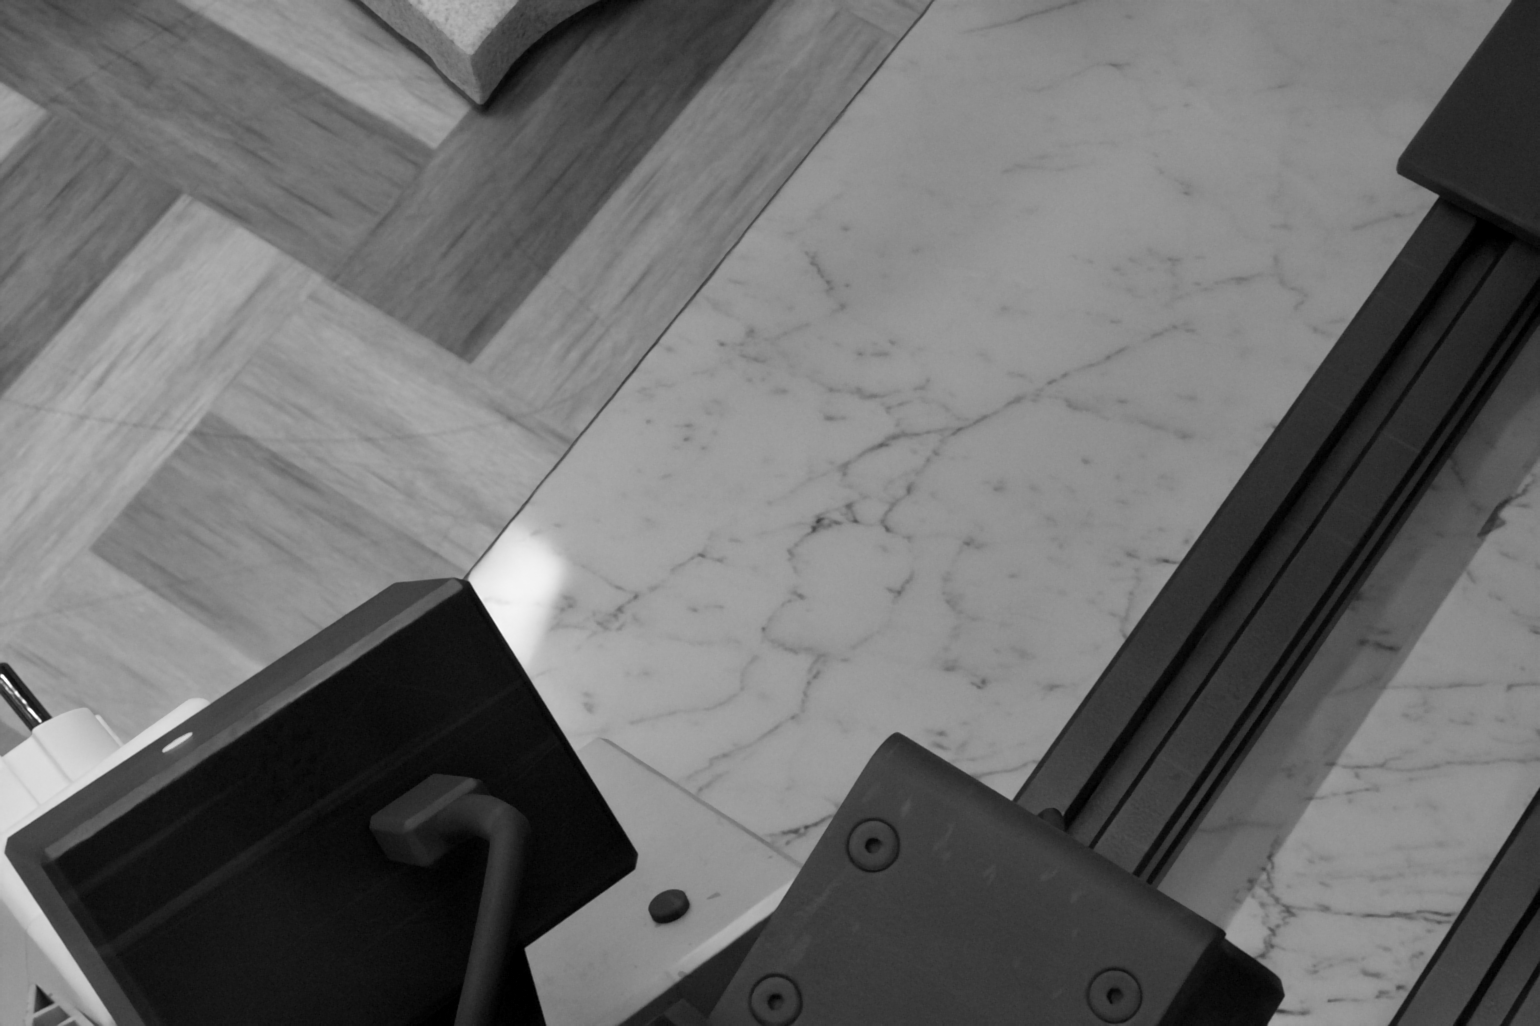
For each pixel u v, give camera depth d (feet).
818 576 2.395
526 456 2.446
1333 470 2.325
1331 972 2.240
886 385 2.466
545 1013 1.574
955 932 1.299
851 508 2.419
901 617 2.377
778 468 2.437
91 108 2.607
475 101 2.569
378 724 1.409
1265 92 2.574
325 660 1.412
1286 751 2.317
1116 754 2.220
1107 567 2.389
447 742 1.420
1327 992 2.234
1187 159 2.548
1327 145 2.549
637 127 2.578
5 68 2.628
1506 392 2.442
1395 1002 2.229
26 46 2.638
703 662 2.366
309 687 1.399
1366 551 2.299
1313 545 2.279
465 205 2.551
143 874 1.369
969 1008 1.291
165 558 2.419
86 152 2.588
